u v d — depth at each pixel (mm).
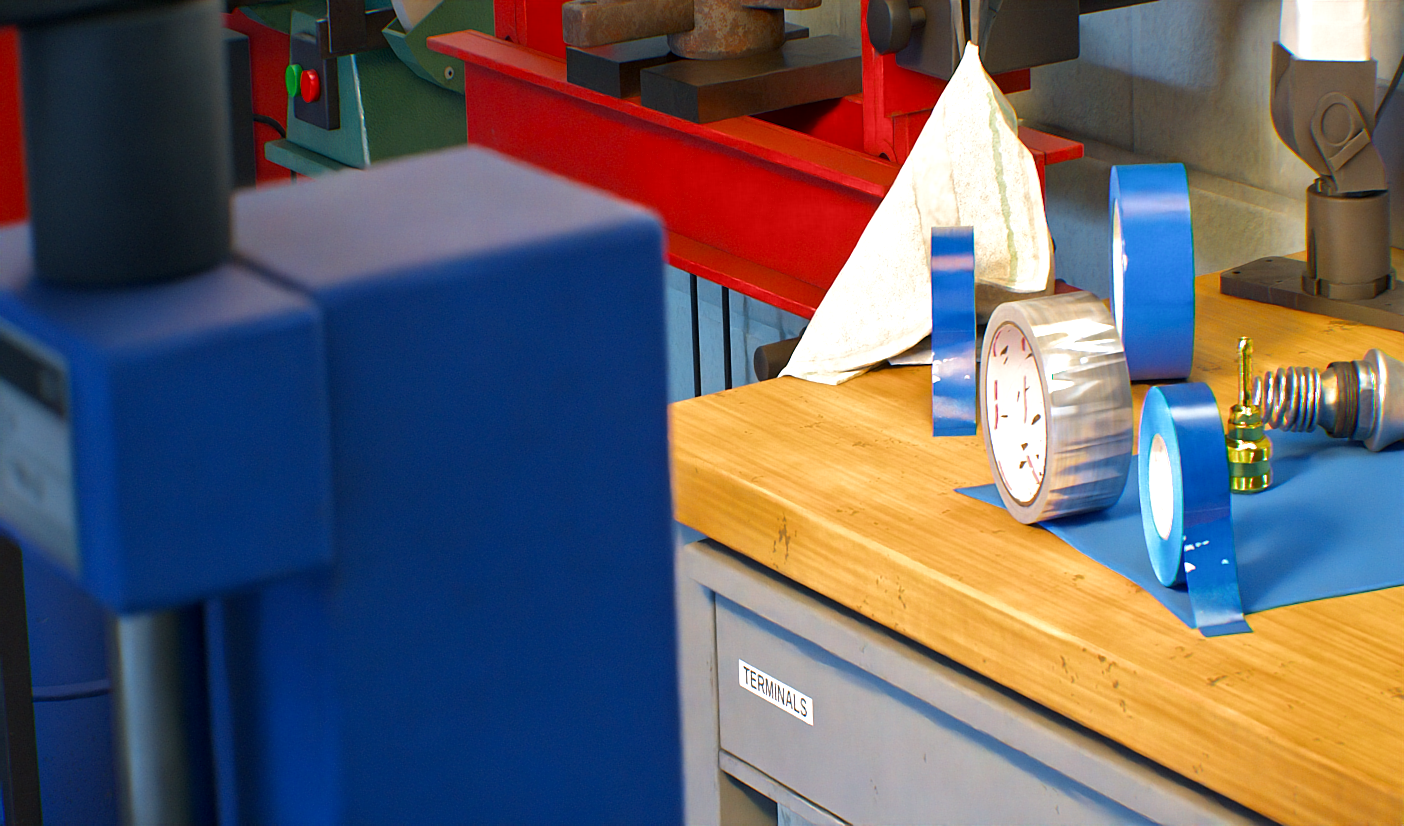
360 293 669
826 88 2969
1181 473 2050
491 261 683
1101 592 2099
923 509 2254
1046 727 2085
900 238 2517
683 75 2945
